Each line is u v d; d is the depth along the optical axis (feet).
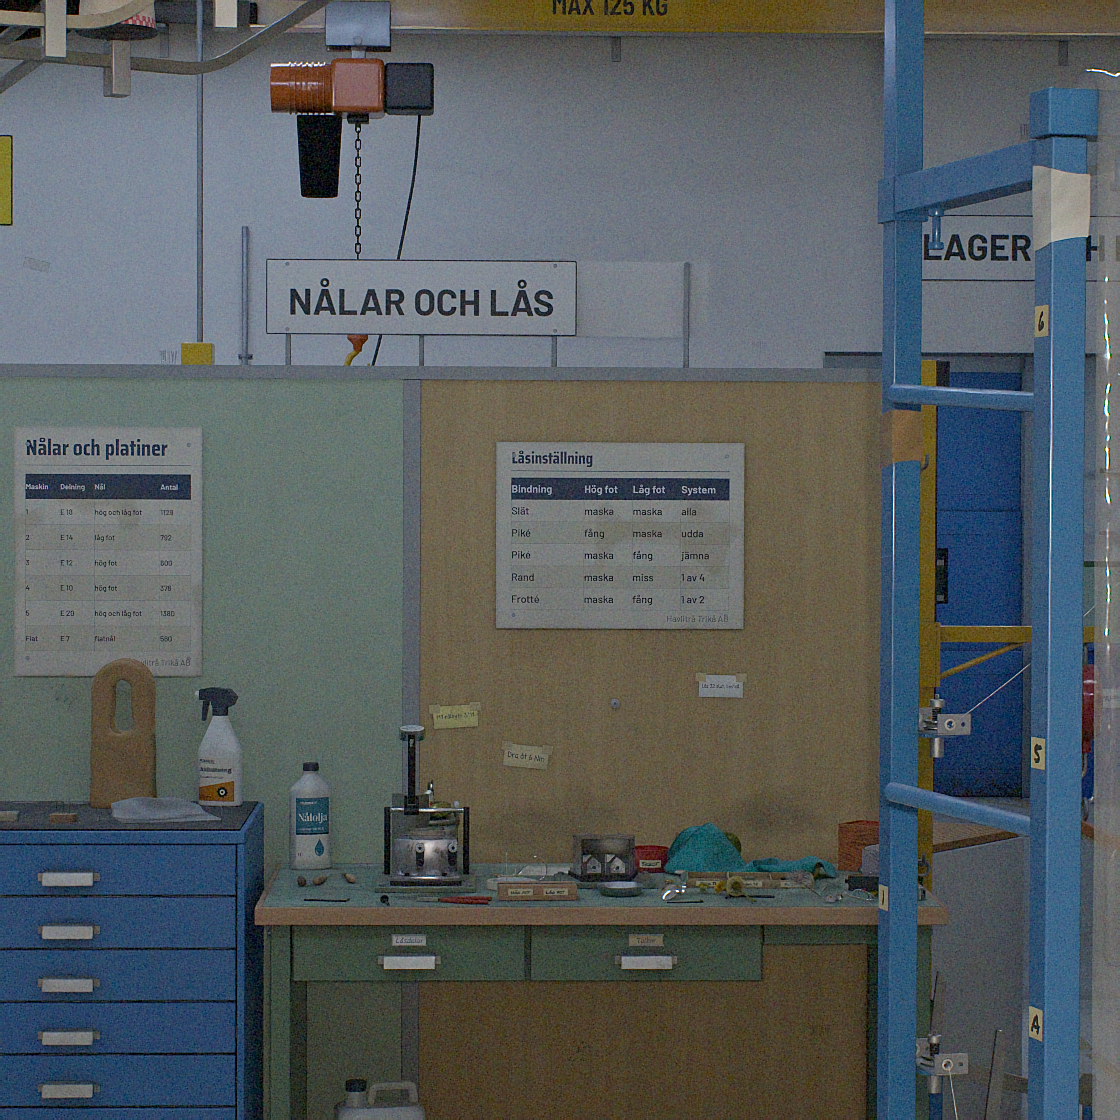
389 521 20.925
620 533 20.958
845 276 31.111
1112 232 31.178
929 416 22.991
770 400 20.996
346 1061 21.005
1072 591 6.574
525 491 20.928
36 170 30.797
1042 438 6.585
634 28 25.768
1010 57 31.116
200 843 19.074
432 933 18.791
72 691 20.877
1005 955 25.716
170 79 30.822
